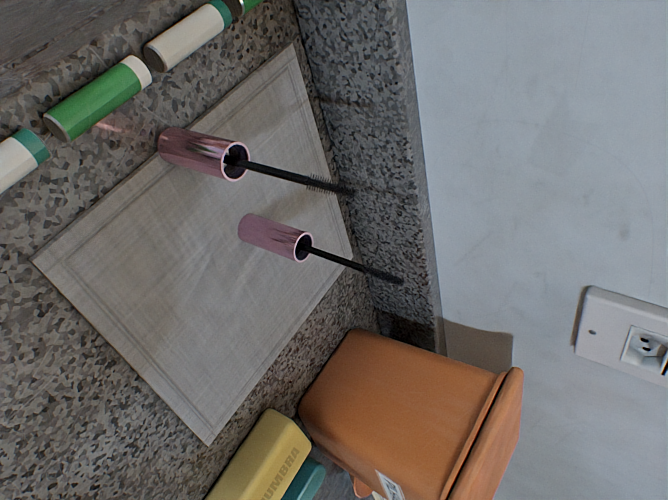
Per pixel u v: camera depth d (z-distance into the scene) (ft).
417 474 1.265
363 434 1.373
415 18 0.972
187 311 1.024
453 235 1.350
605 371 1.387
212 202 0.996
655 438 1.471
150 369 0.987
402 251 1.422
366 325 1.746
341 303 1.559
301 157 1.182
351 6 0.958
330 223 1.361
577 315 1.294
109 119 0.790
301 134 1.159
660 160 0.895
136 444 1.029
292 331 1.358
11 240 0.722
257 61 1.005
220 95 0.954
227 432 1.269
